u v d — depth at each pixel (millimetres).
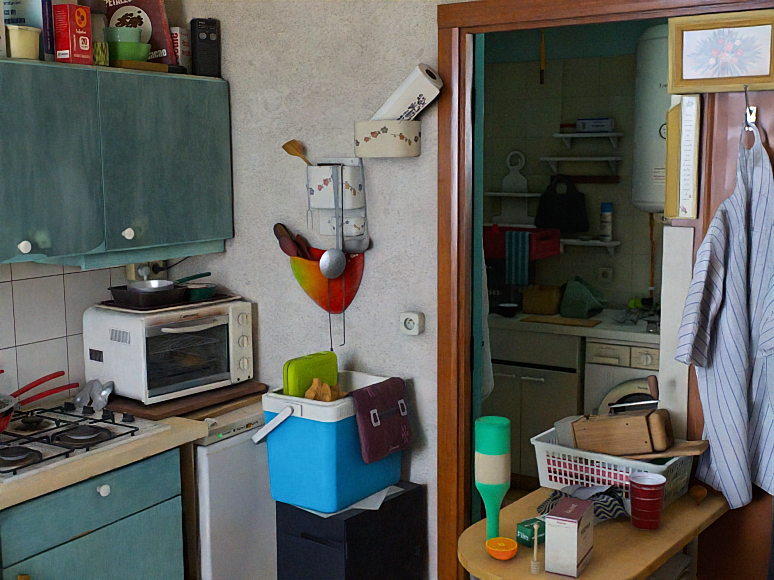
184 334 3395
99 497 2651
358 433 2842
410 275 3054
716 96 2534
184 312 3129
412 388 3102
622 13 2599
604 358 4466
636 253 4949
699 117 2526
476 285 3043
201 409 3183
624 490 2507
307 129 3199
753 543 2621
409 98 2854
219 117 3308
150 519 2820
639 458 2541
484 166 5346
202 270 3527
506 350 4749
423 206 2998
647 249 4916
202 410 3170
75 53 2814
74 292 3267
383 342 3140
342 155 3137
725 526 2656
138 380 3042
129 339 3053
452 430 3024
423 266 3024
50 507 2514
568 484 2609
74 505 2580
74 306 3271
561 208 5075
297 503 2871
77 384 2963
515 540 2291
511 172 5251
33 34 2694
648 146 4420
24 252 2656
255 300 3410
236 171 3384
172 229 3157
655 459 2606
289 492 2884
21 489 2411
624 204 4951
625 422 2567
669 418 2586
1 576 2411
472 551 2229
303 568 2909
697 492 2490
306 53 3164
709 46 2494
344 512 2843
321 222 3210
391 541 2965
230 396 3247
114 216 2947
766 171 2442
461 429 3024
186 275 3573
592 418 2674
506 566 2148
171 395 3118
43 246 2736
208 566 3057
